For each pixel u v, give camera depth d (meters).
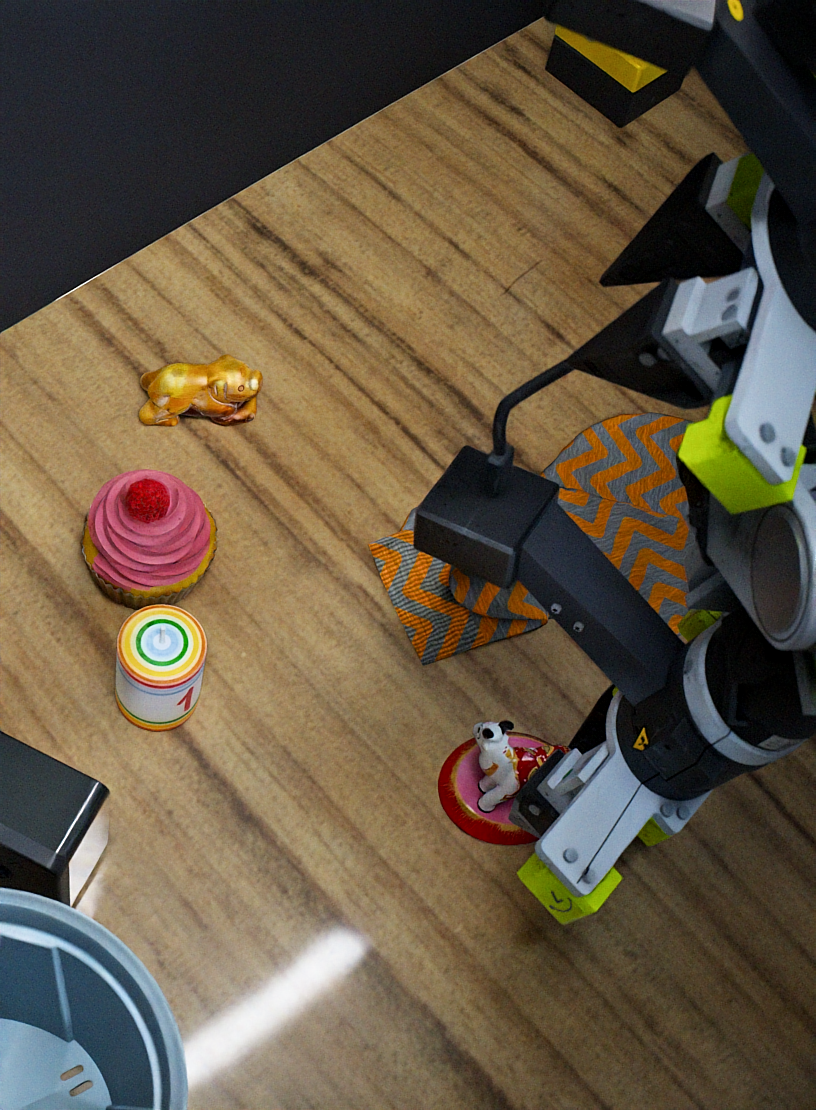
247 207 0.867
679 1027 0.593
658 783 0.534
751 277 0.416
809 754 0.659
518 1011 0.605
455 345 0.805
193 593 0.730
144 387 0.790
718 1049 0.585
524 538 0.528
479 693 0.691
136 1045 0.532
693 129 0.891
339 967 0.623
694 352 0.428
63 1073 0.605
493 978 0.614
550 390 0.785
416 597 0.718
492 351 0.801
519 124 0.897
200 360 0.807
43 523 0.756
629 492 0.744
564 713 0.682
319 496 0.756
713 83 0.368
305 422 0.782
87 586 0.735
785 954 0.605
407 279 0.832
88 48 0.696
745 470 0.394
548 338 0.804
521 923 0.627
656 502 0.740
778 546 0.419
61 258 0.809
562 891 0.522
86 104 0.726
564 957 0.617
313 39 0.806
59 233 0.791
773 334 0.400
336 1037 0.606
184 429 0.783
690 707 0.503
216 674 0.705
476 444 0.769
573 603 0.529
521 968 0.616
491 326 0.811
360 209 0.863
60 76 0.699
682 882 0.630
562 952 0.618
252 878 0.649
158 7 0.705
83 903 0.647
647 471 0.751
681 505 0.738
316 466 0.766
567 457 0.758
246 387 0.761
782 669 0.459
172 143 0.795
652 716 0.527
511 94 0.912
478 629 0.706
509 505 0.539
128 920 0.641
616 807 0.534
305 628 0.716
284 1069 0.600
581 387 0.785
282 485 0.761
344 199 0.867
